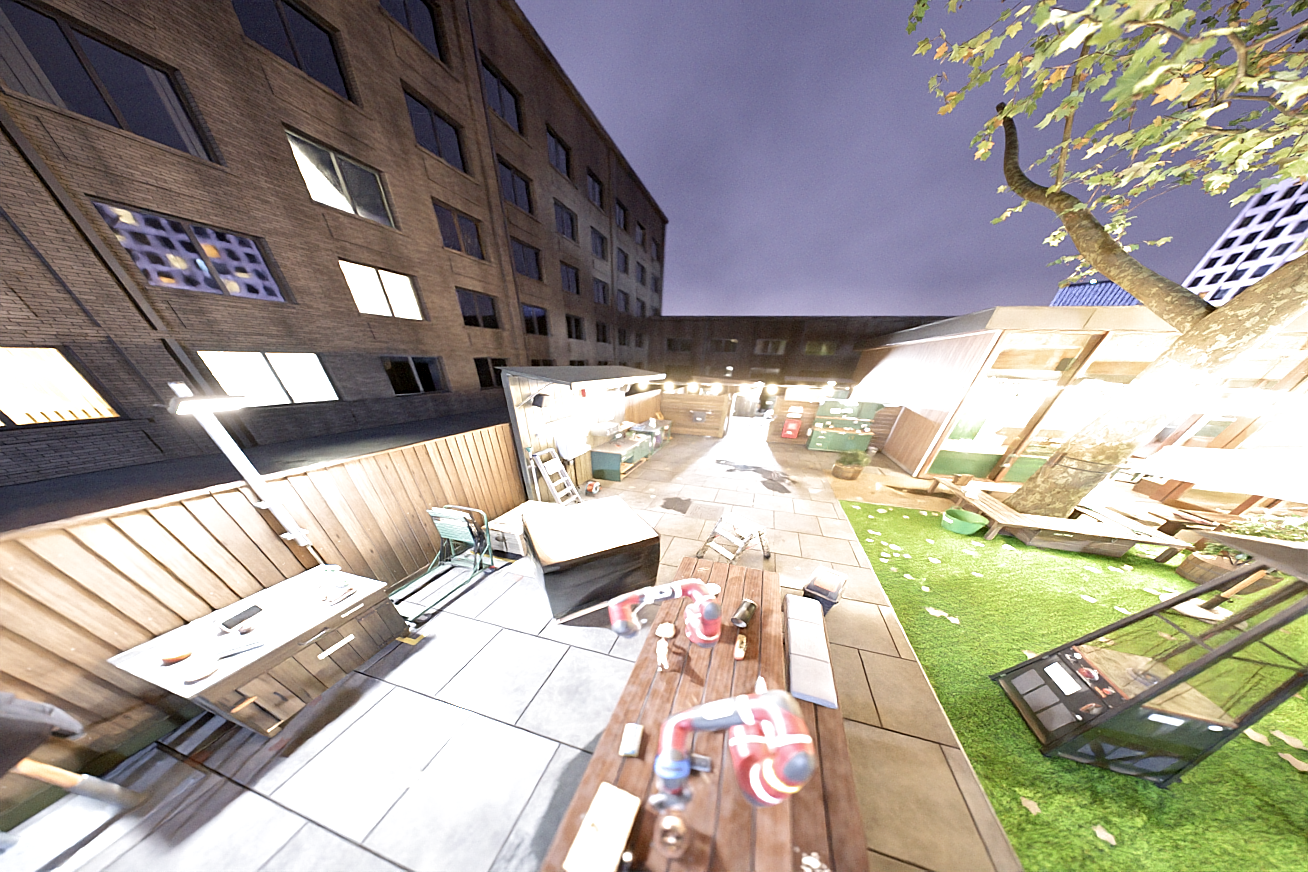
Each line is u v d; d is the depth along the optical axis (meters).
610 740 1.378
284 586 2.078
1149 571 3.598
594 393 5.144
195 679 1.478
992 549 3.934
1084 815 1.584
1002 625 2.757
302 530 2.104
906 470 6.786
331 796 1.553
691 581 1.617
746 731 1.198
